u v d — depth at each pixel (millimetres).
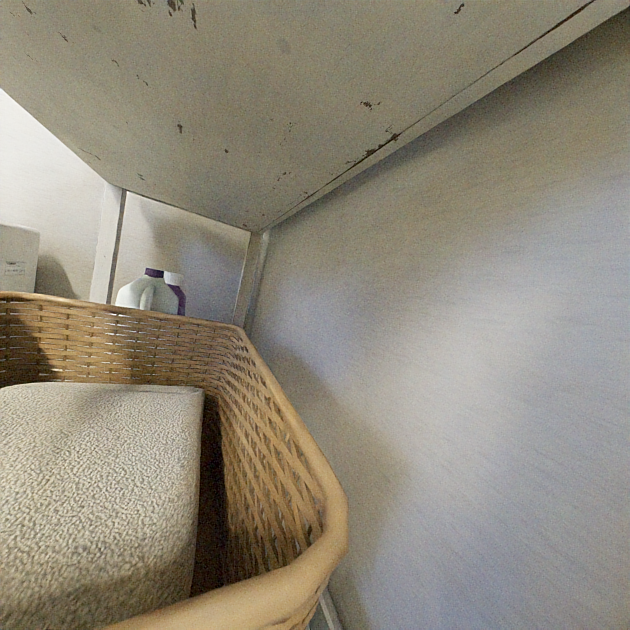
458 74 197
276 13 185
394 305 332
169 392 359
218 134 367
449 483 229
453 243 267
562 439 167
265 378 274
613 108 172
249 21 195
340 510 119
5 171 825
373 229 404
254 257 1063
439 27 169
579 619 148
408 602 245
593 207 173
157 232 1040
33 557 146
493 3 150
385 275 359
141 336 443
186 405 334
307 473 162
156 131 402
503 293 215
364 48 195
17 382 374
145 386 380
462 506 216
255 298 1163
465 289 247
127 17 217
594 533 148
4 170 823
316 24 186
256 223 876
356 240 446
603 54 182
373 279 382
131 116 375
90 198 929
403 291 321
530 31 160
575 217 181
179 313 815
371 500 311
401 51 190
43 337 385
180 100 311
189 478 230
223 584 247
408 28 174
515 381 197
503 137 238
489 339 219
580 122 187
